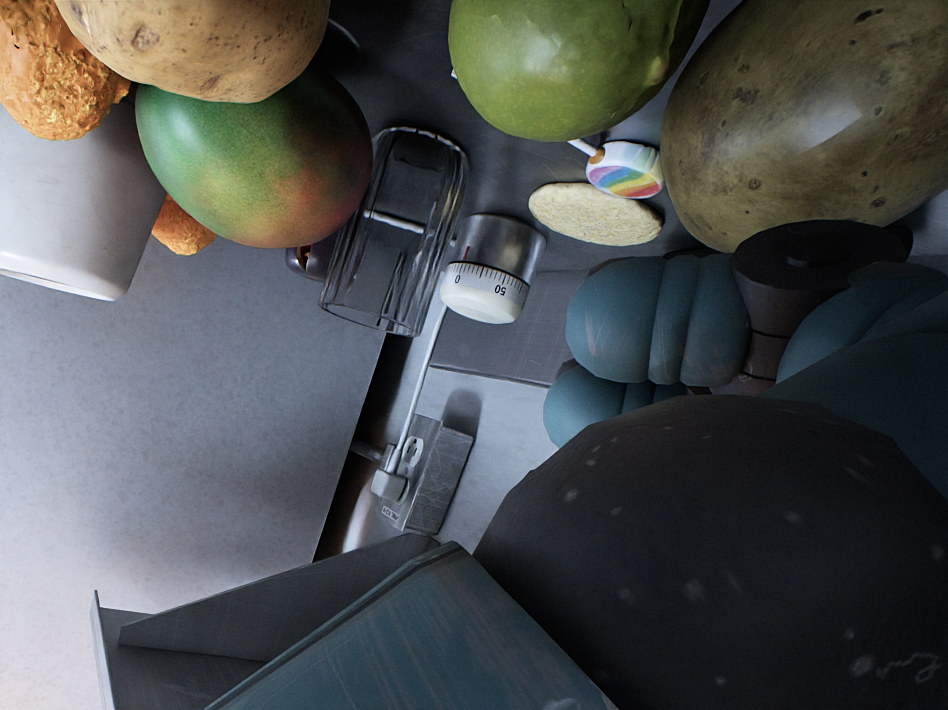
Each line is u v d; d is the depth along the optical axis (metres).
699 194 0.149
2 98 0.224
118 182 0.330
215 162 0.250
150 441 0.631
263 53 0.169
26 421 0.587
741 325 0.054
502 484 0.523
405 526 0.585
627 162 0.244
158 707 0.488
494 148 0.290
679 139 0.147
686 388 0.070
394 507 0.598
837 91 0.111
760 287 0.051
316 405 0.661
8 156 0.309
